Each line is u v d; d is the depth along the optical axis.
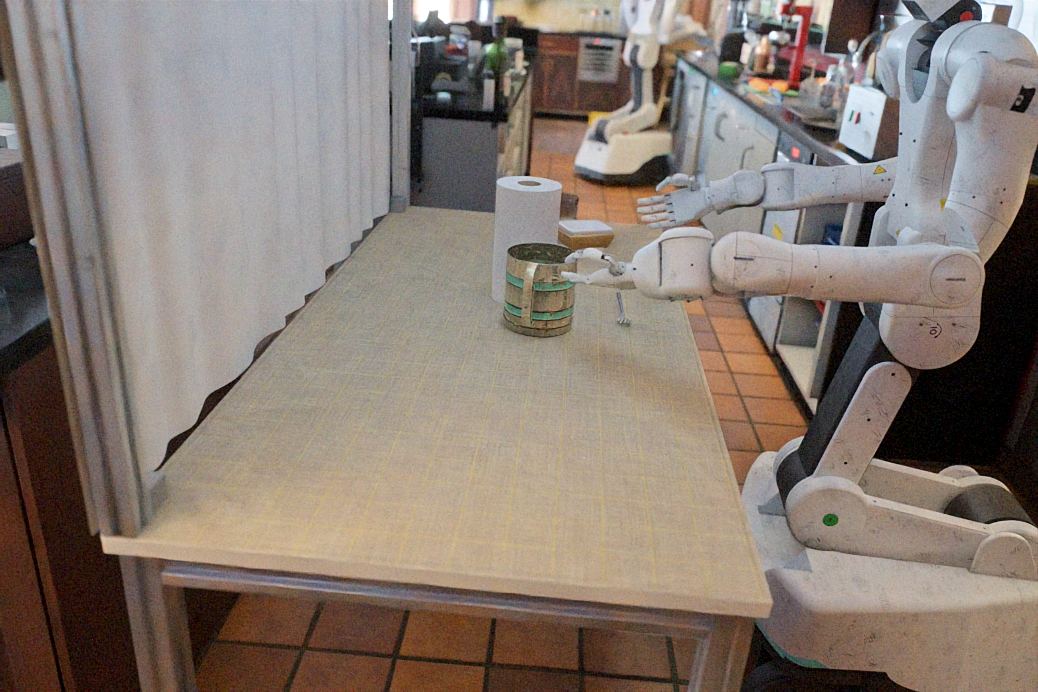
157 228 0.988
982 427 2.648
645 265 1.227
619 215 5.395
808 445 1.659
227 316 1.206
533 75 5.757
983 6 2.384
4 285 1.222
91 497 0.884
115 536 0.895
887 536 1.597
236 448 1.073
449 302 1.602
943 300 1.162
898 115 2.437
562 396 1.267
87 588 1.283
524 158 5.501
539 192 1.512
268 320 1.399
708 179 4.893
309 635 1.834
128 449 0.859
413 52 2.858
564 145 7.612
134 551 0.899
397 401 1.218
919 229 1.367
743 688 1.625
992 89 1.102
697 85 5.553
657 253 1.207
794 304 3.169
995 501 1.652
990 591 1.531
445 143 3.071
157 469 1.489
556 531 0.953
